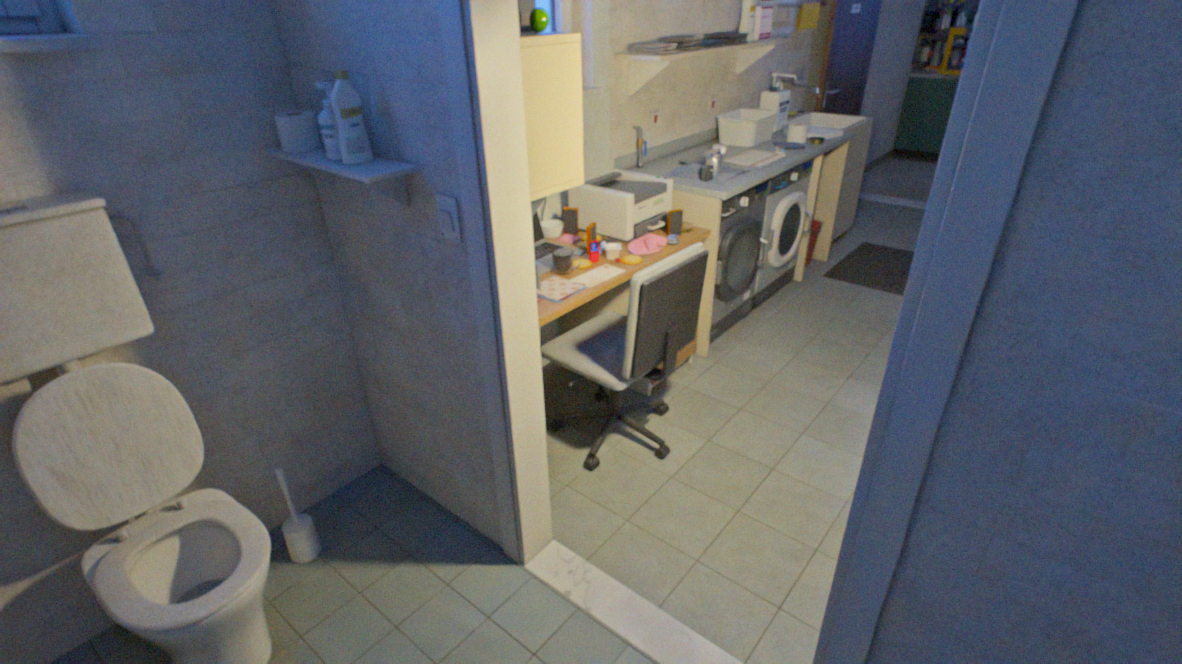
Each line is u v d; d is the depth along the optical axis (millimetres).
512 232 1593
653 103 3327
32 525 1704
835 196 4258
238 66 1753
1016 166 805
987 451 982
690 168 3266
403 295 1947
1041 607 1027
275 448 2194
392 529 2274
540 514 2099
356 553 2179
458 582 2064
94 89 1531
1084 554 951
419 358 2040
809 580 2055
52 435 1540
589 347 2480
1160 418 824
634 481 2479
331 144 1666
